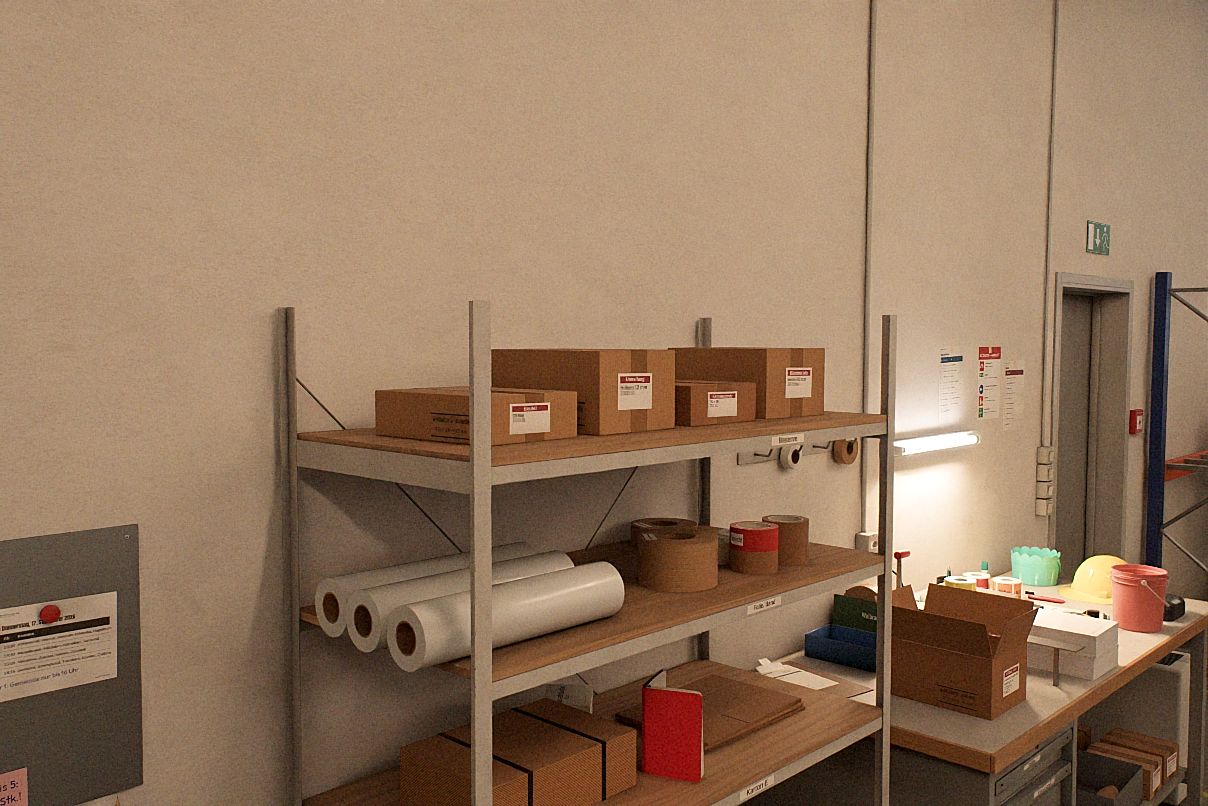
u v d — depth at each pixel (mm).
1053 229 4714
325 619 1842
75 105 1717
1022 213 4463
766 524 2381
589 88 2563
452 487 1649
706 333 2887
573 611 1837
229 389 1927
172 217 1838
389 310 2171
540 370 2058
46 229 1693
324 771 2110
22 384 1678
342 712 2134
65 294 1718
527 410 1823
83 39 1722
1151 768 3736
